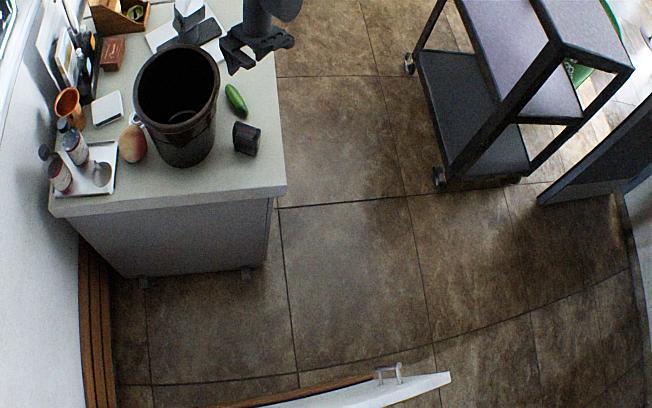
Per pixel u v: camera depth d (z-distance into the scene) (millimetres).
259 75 1069
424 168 1982
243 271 1639
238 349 1530
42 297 796
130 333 1452
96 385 1055
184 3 870
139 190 896
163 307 1521
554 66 1068
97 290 1224
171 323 1507
